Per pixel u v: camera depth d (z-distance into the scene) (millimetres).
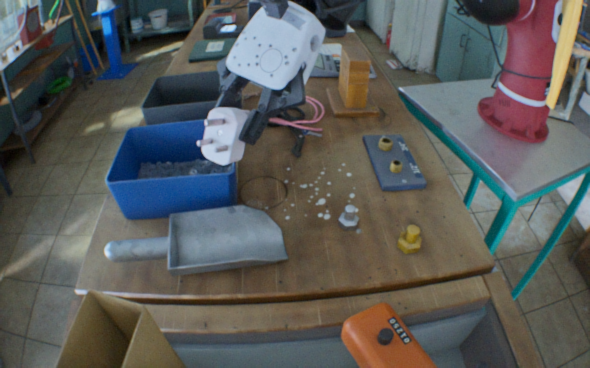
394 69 3313
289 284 447
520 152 709
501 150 710
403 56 3255
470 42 2433
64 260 1454
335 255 486
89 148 2190
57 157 2100
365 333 350
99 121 2470
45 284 1320
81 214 1709
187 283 436
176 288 428
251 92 845
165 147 597
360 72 718
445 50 2857
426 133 2452
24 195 1776
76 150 2169
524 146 730
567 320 1283
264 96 413
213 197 504
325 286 447
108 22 2826
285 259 460
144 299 416
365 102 766
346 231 521
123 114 2548
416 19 2968
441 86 936
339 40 1168
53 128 2400
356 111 762
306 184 597
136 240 425
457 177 2088
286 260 477
